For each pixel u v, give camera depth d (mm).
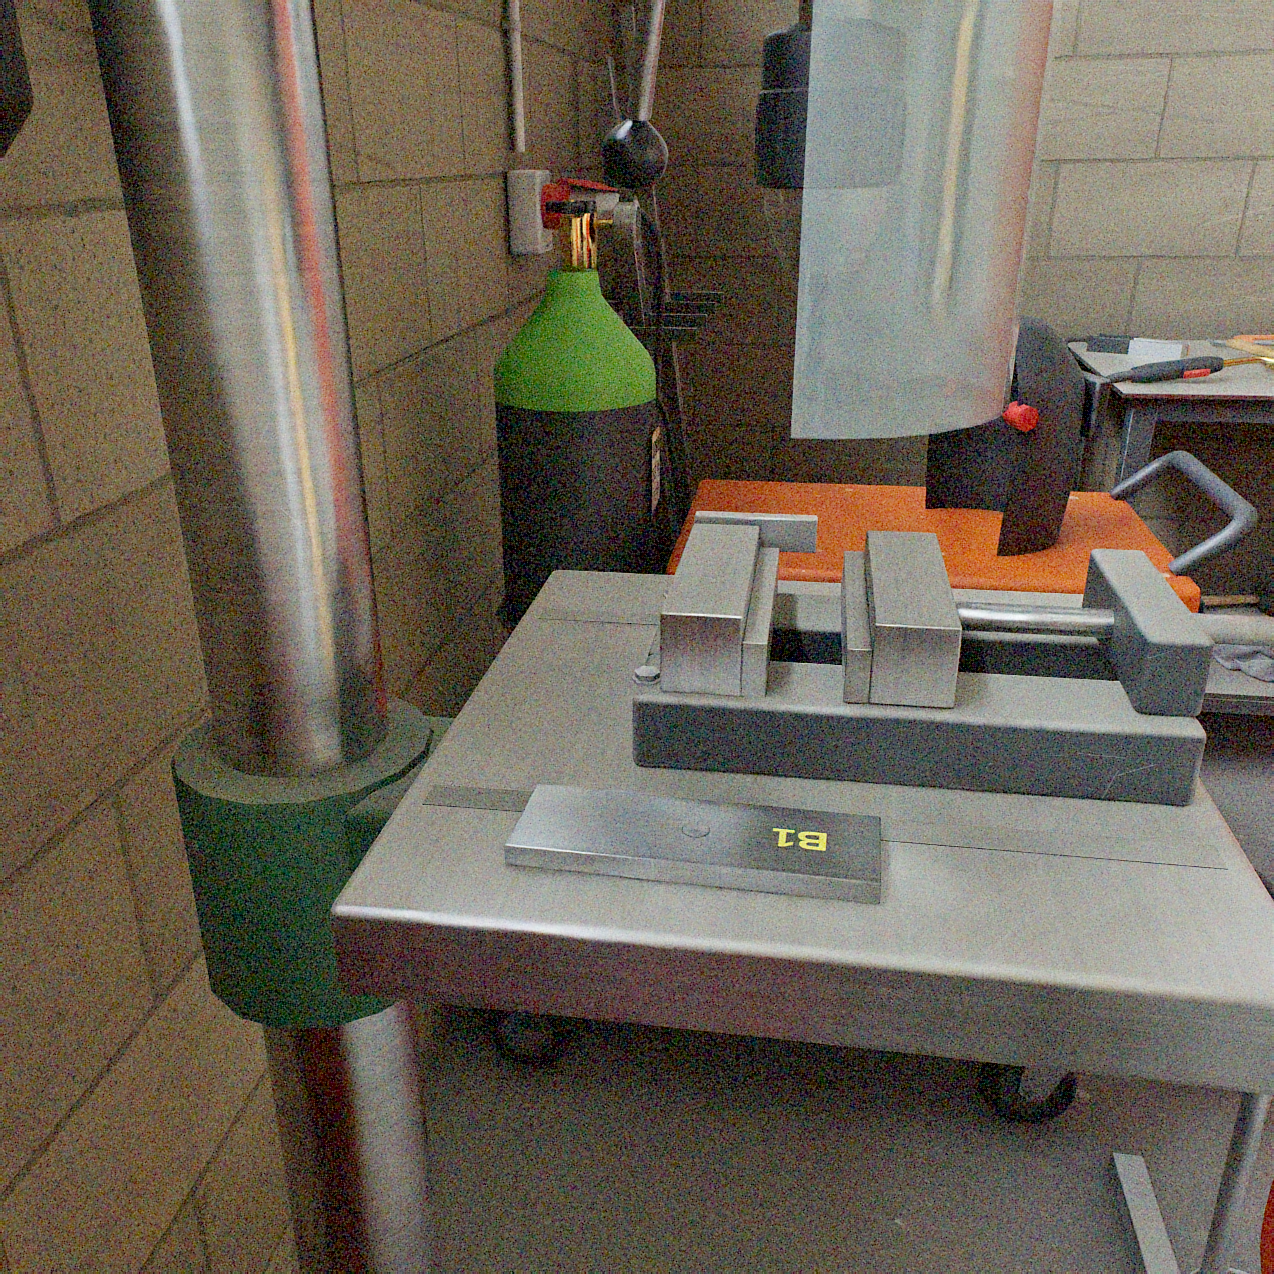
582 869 373
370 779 492
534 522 1437
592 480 1404
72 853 822
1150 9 2439
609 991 353
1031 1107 1589
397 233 1373
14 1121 780
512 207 1824
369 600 494
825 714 416
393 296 1370
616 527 1439
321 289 435
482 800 415
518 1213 1467
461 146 1593
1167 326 2666
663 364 2628
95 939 855
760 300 2778
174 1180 990
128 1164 919
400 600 1449
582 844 375
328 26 1162
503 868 376
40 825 786
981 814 406
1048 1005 331
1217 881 369
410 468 1459
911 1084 1663
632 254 2156
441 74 1498
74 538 804
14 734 755
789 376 2836
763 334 2807
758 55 2579
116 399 843
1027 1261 1405
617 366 1373
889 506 1529
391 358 1374
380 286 1329
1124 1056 334
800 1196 1488
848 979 338
